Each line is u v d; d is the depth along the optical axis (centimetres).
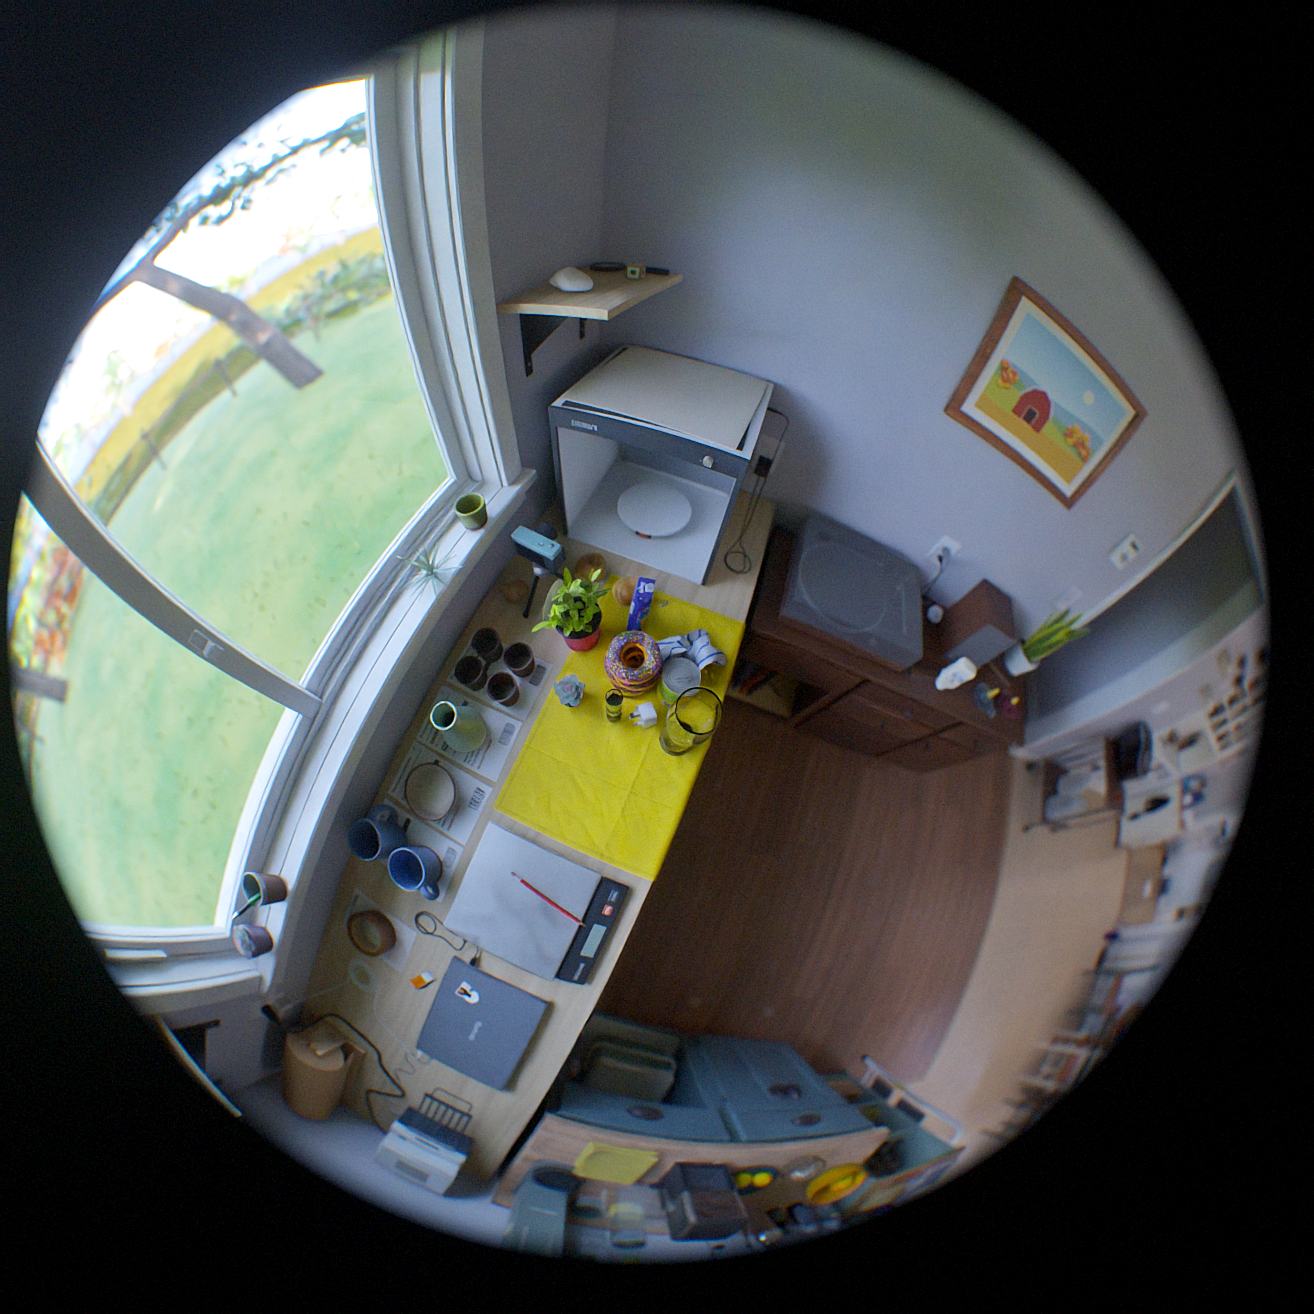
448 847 65.3
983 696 94.8
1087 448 42.7
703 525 107.0
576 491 97.8
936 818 150.1
